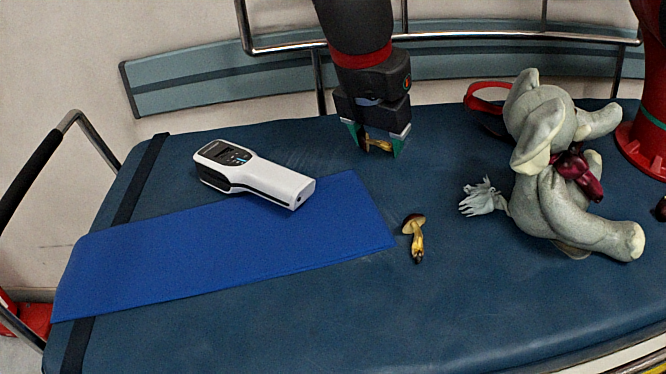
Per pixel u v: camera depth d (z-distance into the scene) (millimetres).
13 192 506
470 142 712
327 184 652
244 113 1004
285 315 479
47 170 1056
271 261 541
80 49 844
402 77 542
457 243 539
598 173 566
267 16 855
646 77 580
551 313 436
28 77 863
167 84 912
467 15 869
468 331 438
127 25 827
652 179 590
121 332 468
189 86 923
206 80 917
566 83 982
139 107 943
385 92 556
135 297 507
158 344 455
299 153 729
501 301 462
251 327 470
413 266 518
